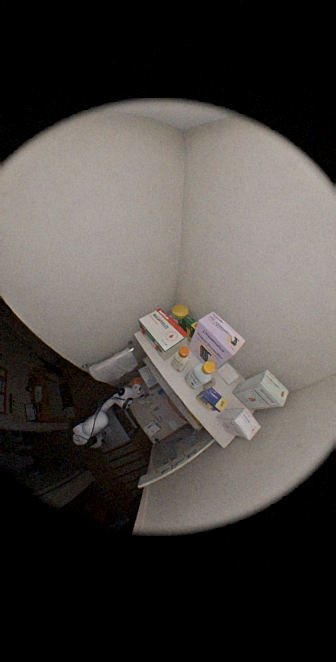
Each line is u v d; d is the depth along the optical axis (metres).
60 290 0.282
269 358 0.283
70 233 0.204
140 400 0.989
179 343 0.476
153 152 0.125
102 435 0.656
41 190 0.080
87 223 0.214
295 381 0.188
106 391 1.717
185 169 0.194
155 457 0.428
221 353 0.352
